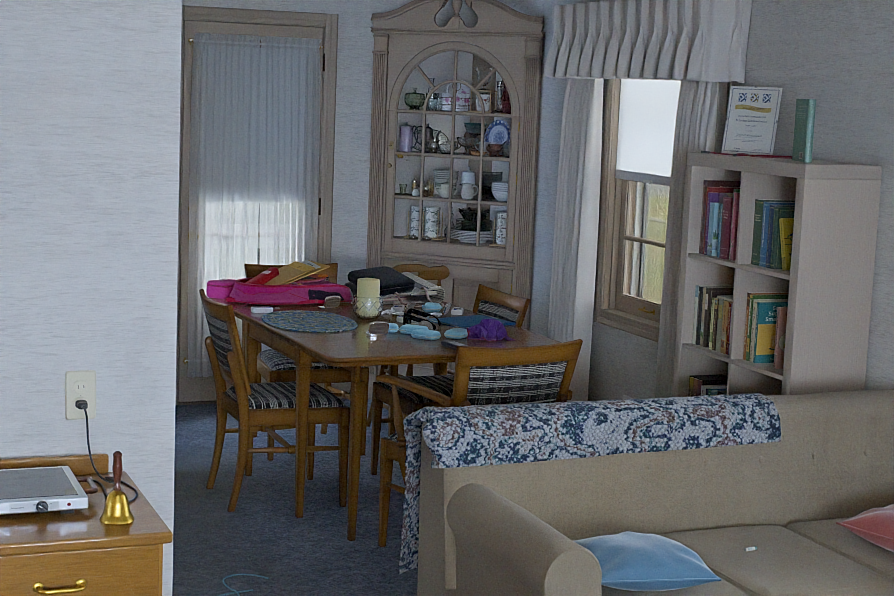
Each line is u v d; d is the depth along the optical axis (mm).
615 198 7393
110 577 3086
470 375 5365
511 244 8192
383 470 5820
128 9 3447
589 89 7320
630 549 4163
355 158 8453
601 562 4133
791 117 6000
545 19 8006
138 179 3509
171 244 3559
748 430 4895
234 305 6892
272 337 6440
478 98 8175
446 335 6216
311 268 7043
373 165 8447
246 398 6225
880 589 4321
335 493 6618
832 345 5499
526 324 8195
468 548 4417
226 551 5746
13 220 3419
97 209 3484
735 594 4167
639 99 7149
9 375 3464
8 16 3353
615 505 4723
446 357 5850
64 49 3407
